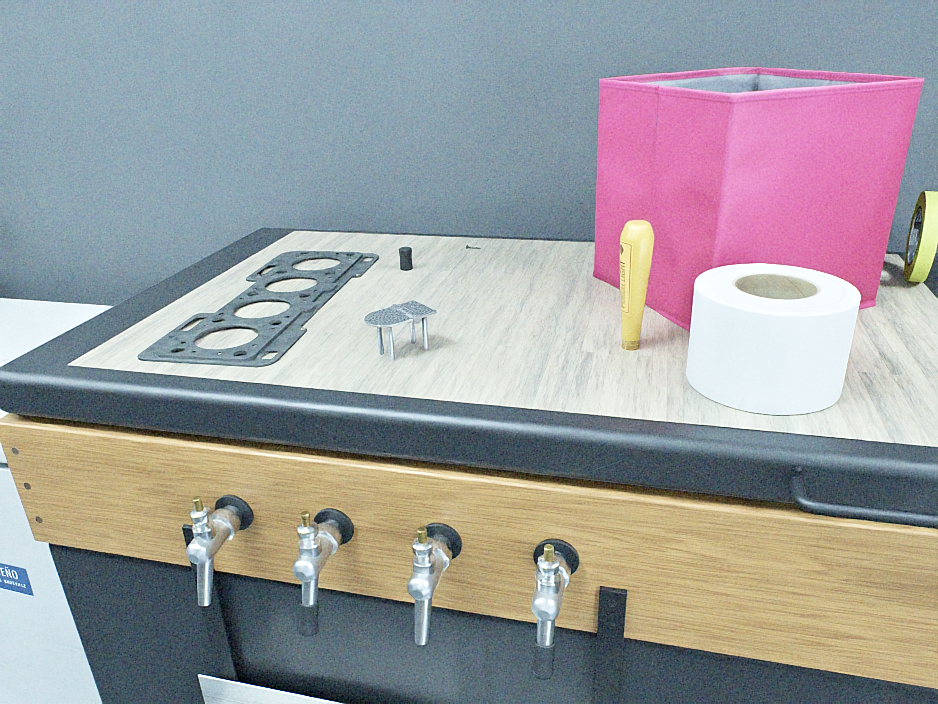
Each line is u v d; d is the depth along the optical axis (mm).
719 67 1213
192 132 1499
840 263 903
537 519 751
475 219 1426
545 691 859
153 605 973
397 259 1211
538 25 1254
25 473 917
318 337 925
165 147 1528
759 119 778
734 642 754
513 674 860
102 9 1436
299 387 803
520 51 1279
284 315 977
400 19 1306
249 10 1366
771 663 762
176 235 1611
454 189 1412
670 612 758
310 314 989
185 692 1036
